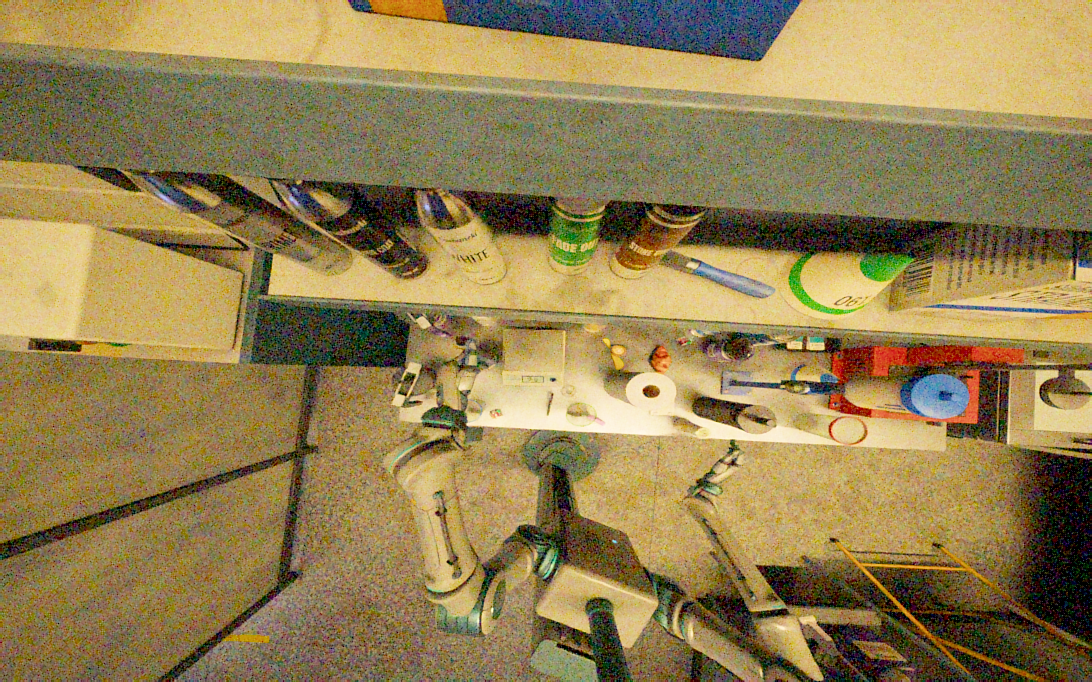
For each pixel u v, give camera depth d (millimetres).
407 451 286
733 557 517
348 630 1626
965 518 1704
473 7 79
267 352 489
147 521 990
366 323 740
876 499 1700
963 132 74
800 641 409
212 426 1156
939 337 357
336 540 1644
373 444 1668
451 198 199
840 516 1693
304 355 563
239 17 82
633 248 286
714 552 1662
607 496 1677
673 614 553
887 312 369
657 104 72
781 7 72
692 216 219
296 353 545
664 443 1694
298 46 82
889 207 107
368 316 745
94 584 883
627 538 750
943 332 369
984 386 813
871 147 81
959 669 1039
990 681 1274
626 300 365
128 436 924
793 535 1685
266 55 82
